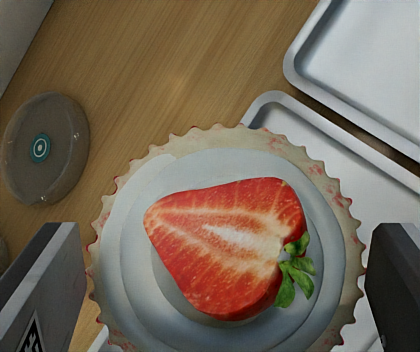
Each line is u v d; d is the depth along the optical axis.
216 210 0.099
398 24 0.282
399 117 0.273
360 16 0.295
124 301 0.118
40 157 0.422
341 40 0.299
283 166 0.116
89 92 0.416
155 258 0.106
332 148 0.291
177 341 0.109
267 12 0.335
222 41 0.351
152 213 0.107
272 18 0.332
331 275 0.114
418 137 0.266
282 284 0.087
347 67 0.294
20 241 0.432
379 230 0.118
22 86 0.465
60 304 0.110
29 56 0.467
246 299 0.086
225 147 0.127
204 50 0.358
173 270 0.097
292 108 0.295
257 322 0.107
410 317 0.096
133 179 0.126
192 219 0.101
